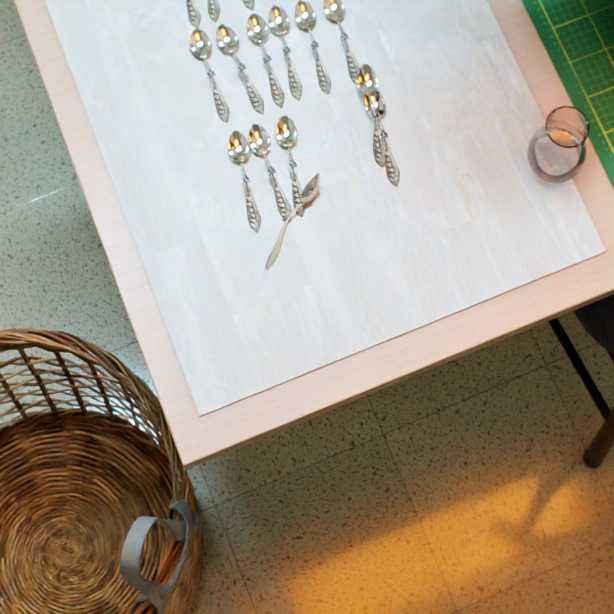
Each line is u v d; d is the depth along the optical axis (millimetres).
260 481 2360
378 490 2354
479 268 1693
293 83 1763
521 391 2400
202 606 2301
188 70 1771
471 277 1690
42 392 2225
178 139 1744
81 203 2504
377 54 1775
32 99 2562
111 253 1705
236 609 2300
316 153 1737
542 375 2408
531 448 2372
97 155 1742
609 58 1772
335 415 2391
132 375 1928
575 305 1684
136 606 1855
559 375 2408
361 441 2378
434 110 1753
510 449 2372
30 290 2458
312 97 1759
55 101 1763
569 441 2375
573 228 1707
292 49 1778
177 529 1840
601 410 2185
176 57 1776
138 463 2350
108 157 1738
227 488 2357
